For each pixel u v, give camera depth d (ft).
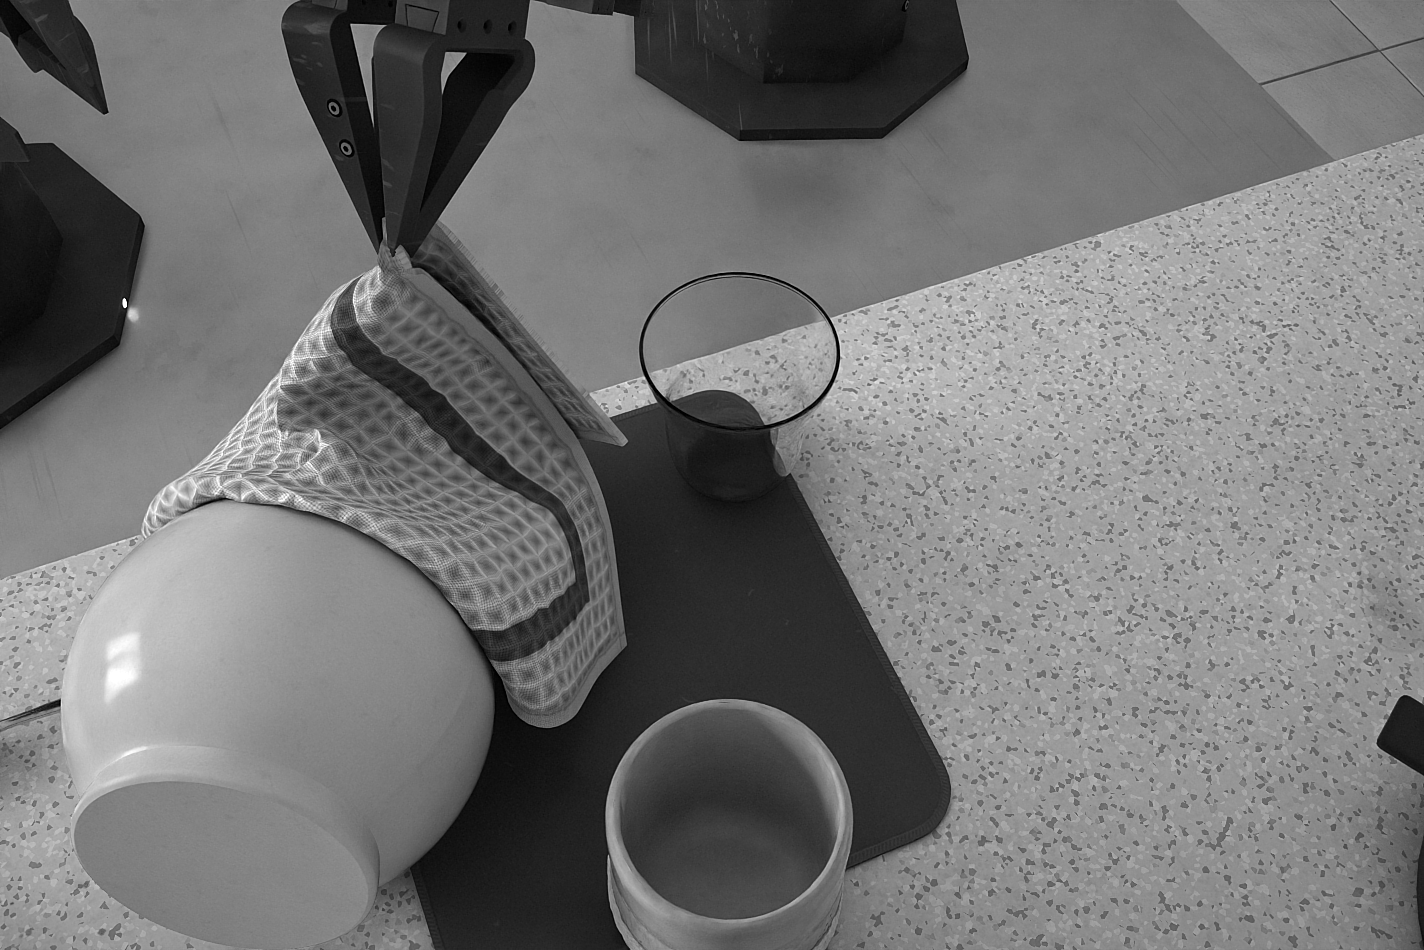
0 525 2.223
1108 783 1.810
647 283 2.530
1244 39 7.115
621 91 2.803
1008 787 1.804
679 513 2.009
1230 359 2.198
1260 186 2.408
